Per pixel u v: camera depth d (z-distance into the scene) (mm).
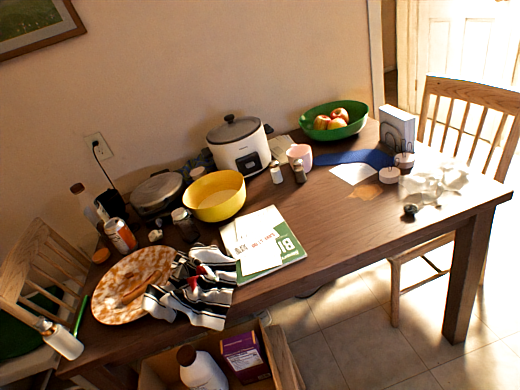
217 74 1218
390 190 864
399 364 1155
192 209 903
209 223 984
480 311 1226
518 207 1586
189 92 1228
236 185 1042
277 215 906
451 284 1006
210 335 812
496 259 1387
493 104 951
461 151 2101
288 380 803
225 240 880
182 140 1322
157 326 708
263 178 1116
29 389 1525
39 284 1519
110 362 758
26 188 1263
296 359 1280
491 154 1004
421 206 779
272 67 1256
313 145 1213
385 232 744
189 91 1226
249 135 1051
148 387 786
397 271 1066
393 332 1257
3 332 1233
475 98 1010
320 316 1409
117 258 970
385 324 1293
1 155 1177
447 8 2021
